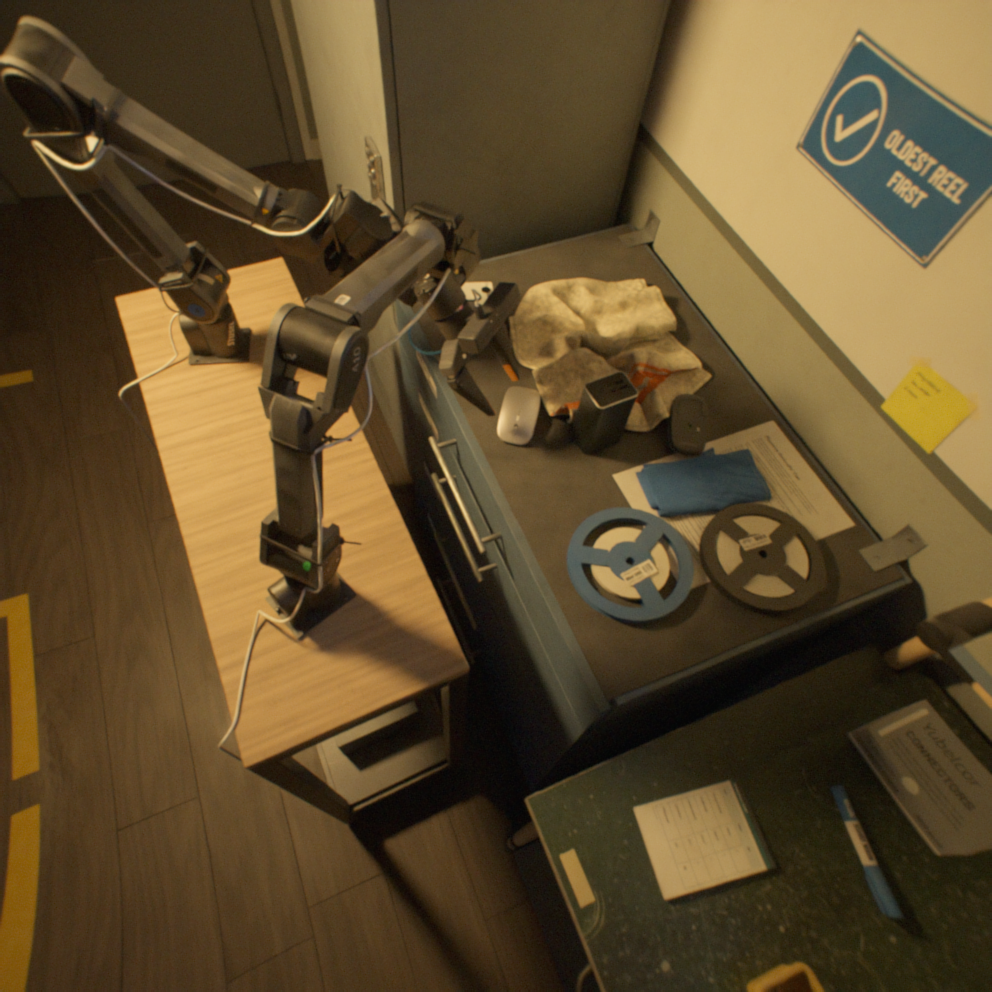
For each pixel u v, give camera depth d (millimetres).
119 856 1565
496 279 1211
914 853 855
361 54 1017
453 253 822
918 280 814
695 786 878
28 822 1596
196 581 939
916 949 810
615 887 816
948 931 821
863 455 971
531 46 1004
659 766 888
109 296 2446
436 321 924
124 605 1862
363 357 677
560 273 1226
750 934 800
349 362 652
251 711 853
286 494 733
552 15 983
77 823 1595
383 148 1071
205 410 1088
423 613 929
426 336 1134
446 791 1657
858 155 838
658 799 868
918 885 839
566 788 869
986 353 771
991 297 752
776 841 850
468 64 988
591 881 818
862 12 810
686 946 791
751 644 885
